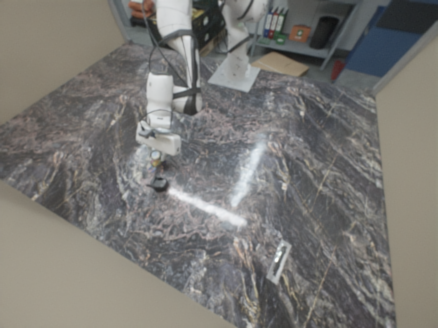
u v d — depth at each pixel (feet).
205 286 1.548
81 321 0.671
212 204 1.959
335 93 2.960
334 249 1.676
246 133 2.527
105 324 0.718
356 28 7.224
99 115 2.841
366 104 2.785
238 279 1.569
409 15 4.241
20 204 1.669
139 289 1.182
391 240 1.675
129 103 2.986
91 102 3.034
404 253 1.515
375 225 1.783
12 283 0.682
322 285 1.526
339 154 2.275
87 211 1.960
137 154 2.379
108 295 0.930
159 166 2.261
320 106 2.793
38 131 2.683
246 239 1.749
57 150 2.463
